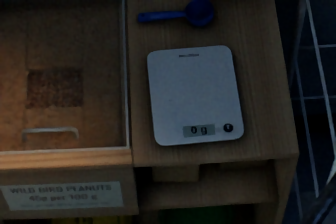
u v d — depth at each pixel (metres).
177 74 1.650
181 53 1.681
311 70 2.261
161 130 1.573
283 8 2.025
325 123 2.509
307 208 2.394
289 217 2.375
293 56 2.025
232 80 1.647
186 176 1.752
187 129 1.577
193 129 1.577
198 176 1.755
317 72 2.272
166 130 1.574
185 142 1.560
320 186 2.438
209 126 1.582
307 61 2.223
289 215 2.379
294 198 2.412
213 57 1.678
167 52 1.681
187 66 1.663
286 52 2.180
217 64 1.668
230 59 1.677
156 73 1.650
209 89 1.632
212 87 1.635
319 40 2.149
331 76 2.296
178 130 1.575
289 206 2.396
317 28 2.105
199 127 1.580
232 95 1.626
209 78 1.648
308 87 2.331
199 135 1.570
